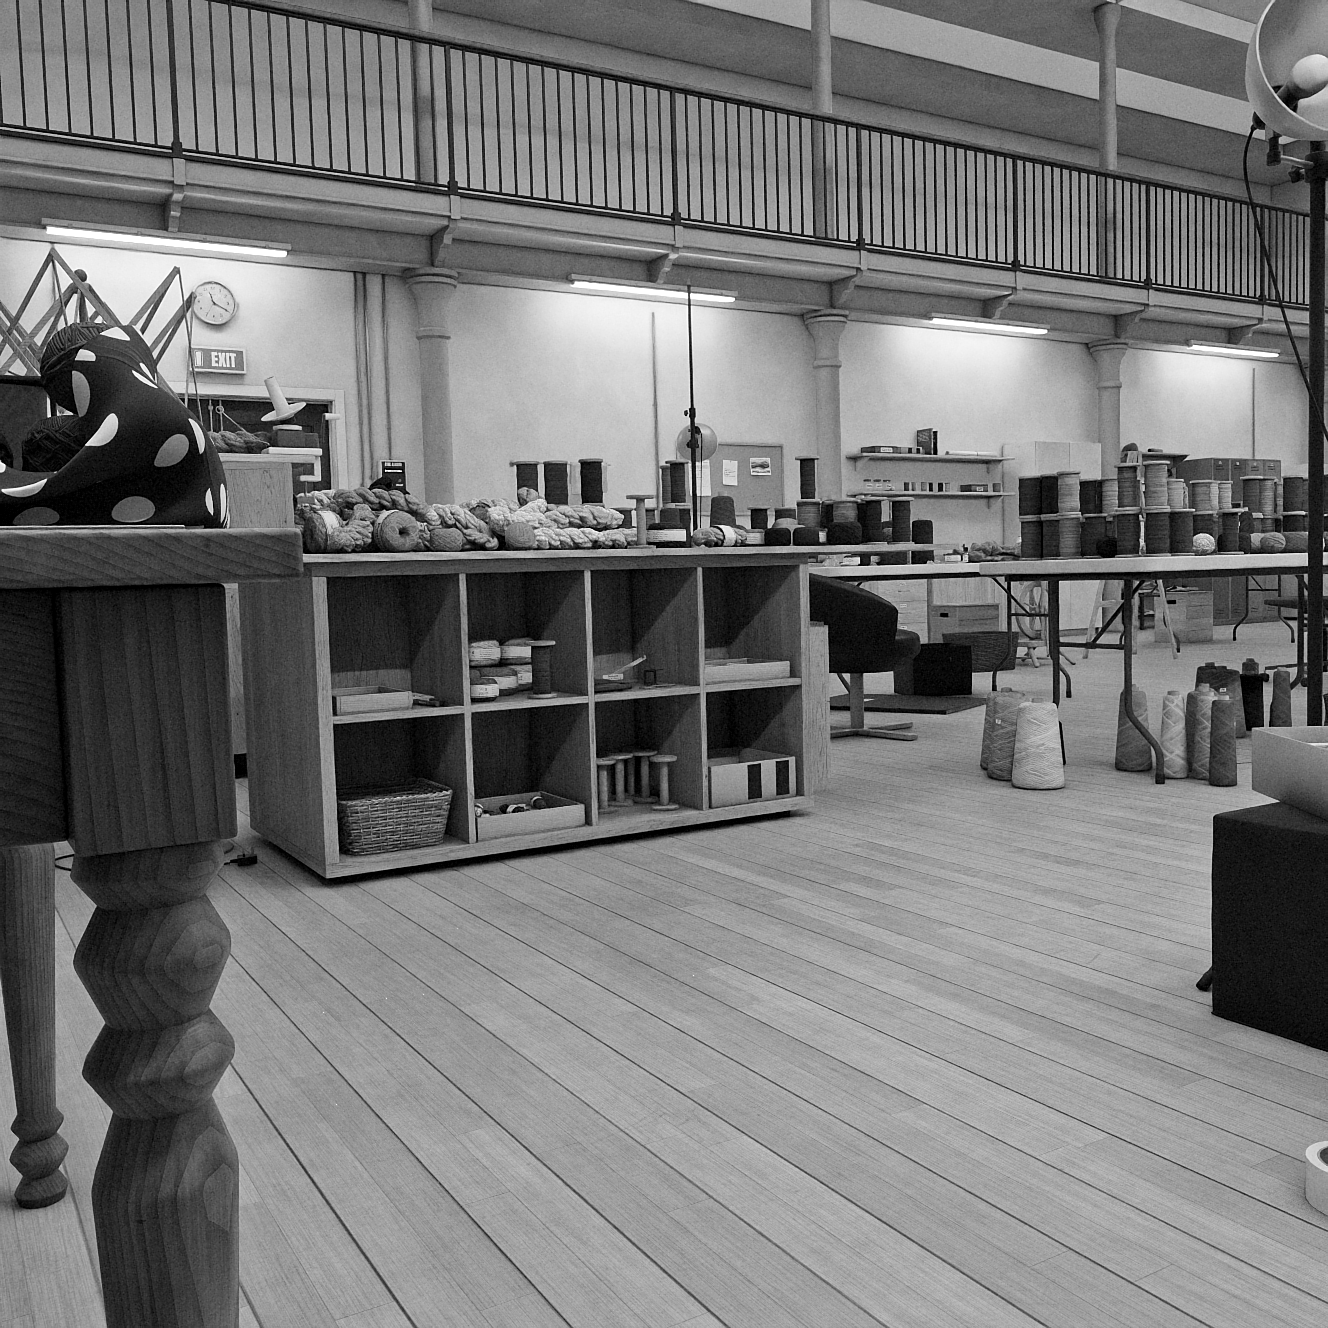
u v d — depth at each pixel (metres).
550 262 9.672
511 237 9.273
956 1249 1.369
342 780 3.459
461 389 9.699
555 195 13.113
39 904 1.501
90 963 0.634
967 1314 1.250
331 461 9.278
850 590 5.257
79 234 7.957
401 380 9.455
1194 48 13.867
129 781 0.622
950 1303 1.269
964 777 4.408
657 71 13.662
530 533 3.252
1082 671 8.525
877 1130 1.664
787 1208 1.467
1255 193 18.920
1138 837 3.376
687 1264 1.355
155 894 0.636
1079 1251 1.358
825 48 10.938
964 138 15.939
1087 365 13.189
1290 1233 1.382
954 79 14.696
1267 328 13.855
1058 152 16.791
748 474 11.067
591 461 4.009
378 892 3.014
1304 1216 1.417
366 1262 1.377
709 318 10.808
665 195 13.778
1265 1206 1.441
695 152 13.947
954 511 12.331
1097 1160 1.563
